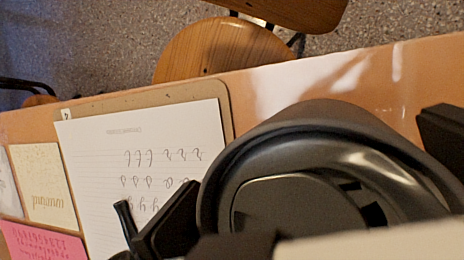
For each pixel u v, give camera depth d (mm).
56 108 283
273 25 482
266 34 468
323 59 152
